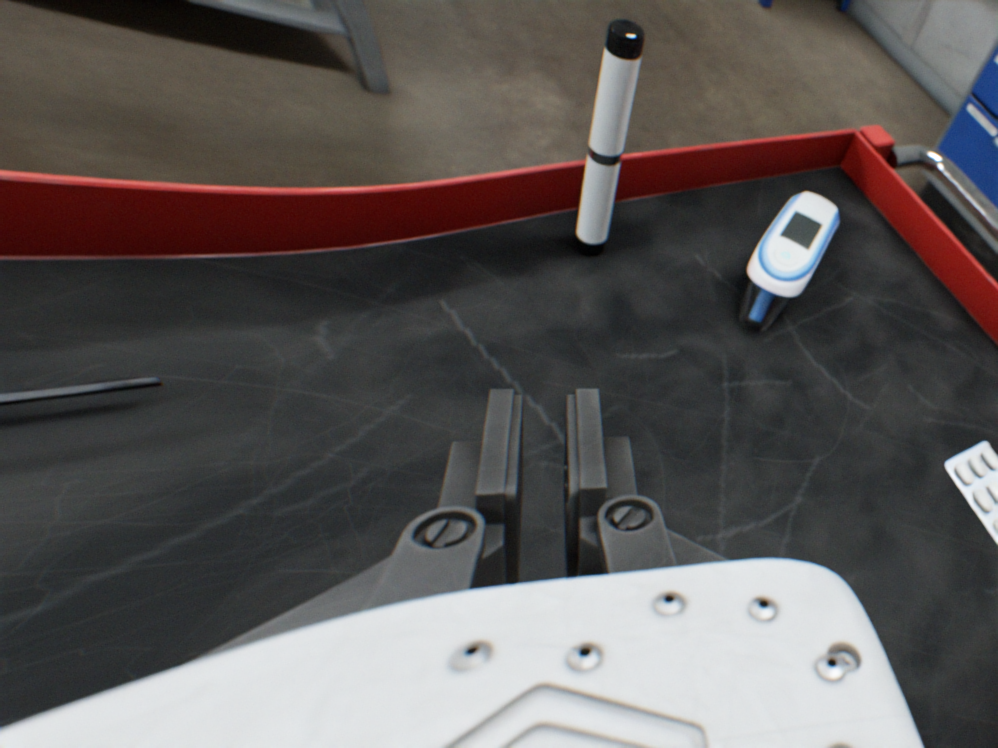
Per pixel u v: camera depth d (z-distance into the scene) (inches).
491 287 14.94
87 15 52.26
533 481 12.77
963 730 13.51
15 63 48.61
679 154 18.54
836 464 16.19
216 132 49.49
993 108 72.22
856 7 111.03
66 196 11.87
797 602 4.15
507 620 3.45
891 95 100.21
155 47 52.33
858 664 3.98
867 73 101.21
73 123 47.11
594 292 16.16
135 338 11.95
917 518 16.27
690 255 18.33
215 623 10.15
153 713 3.06
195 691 3.10
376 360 12.80
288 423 11.67
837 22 107.95
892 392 18.50
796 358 17.71
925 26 103.52
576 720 3.08
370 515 11.23
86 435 11.10
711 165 19.78
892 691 3.85
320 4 54.05
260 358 12.16
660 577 4.01
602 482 5.25
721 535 13.84
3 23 50.09
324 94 54.87
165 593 10.25
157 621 10.10
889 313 20.52
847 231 22.14
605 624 3.60
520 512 5.94
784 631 3.93
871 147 23.15
